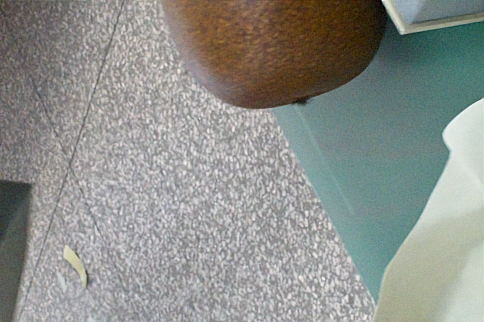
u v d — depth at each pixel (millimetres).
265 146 2060
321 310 2003
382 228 354
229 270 2239
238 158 2142
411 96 332
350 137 359
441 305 328
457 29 312
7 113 3053
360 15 309
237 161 2146
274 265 2102
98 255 2730
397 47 334
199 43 314
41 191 2952
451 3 259
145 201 2482
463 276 322
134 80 2429
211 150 2217
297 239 2026
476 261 317
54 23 2712
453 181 307
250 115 2083
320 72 311
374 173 352
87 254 2782
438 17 261
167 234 2425
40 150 2912
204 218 2284
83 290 2838
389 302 313
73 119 2716
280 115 389
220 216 2232
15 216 167
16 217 168
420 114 330
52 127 2825
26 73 2902
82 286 2839
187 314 2412
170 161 2360
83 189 2737
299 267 2036
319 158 375
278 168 2038
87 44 2586
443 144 325
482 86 308
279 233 2071
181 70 2260
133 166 2501
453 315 319
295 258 2042
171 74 2295
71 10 2624
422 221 304
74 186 2777
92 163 2671
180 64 2259
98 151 2633
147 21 2339
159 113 2364
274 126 2026
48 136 2855
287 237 2051
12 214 168
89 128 2652
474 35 307
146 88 2392
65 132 2766
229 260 2232
